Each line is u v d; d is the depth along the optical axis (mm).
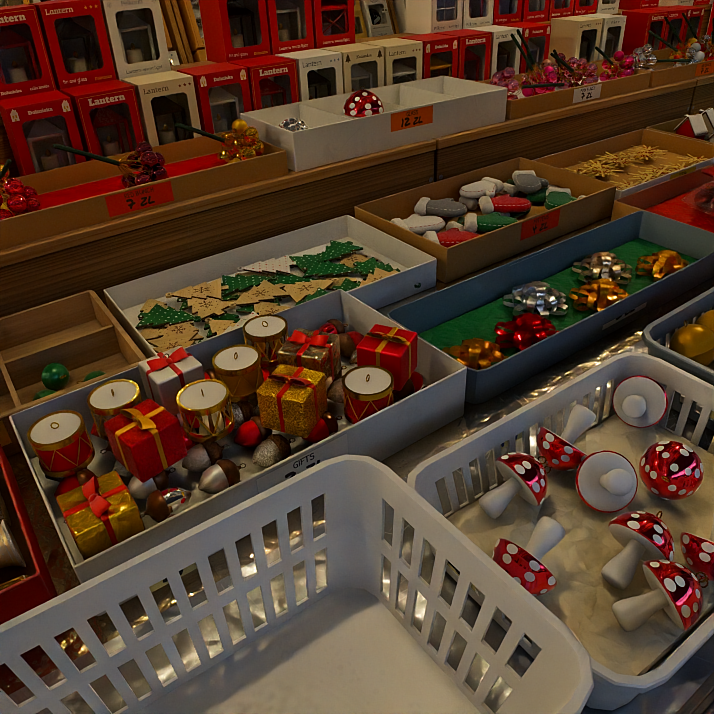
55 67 784
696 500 423
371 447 481
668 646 341
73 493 389
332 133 797
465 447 419
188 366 502
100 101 766
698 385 465
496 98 936
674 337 538
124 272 708
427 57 1024
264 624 366
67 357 600
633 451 465
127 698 324
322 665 352
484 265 769
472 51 1128
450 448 416
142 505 461
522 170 998
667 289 668
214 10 883
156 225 706
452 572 395
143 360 557
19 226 627
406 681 342
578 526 407
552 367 593
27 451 502
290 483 347
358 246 806
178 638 374
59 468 450
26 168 749
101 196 663
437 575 330
